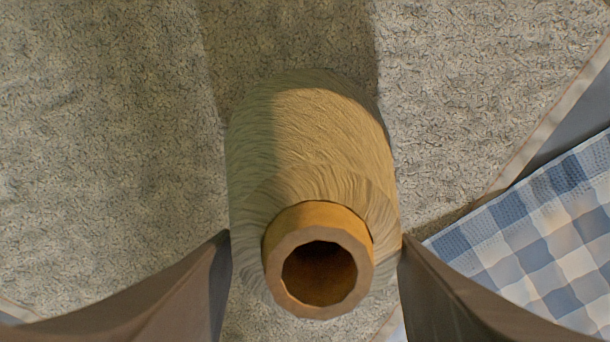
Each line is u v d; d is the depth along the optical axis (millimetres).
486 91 236
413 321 129
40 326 71
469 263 266
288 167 130
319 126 153
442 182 250
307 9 223
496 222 258
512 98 237
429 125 241
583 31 227
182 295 100
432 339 111
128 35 225
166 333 92
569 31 227
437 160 246
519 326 80
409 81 234
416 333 126
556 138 248
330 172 128
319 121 159
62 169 245
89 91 233
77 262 263
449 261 264
